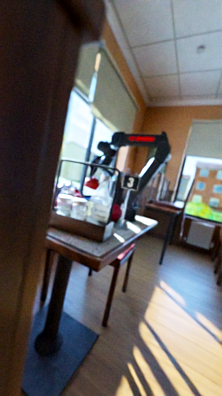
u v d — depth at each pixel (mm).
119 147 876
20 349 139
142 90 3111
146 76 2752
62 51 109
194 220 3136
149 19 1841
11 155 95
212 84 2612
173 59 2302
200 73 2444
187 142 3285
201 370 892
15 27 83
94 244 405
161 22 1845
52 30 100
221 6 1581
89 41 126
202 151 3054
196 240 3014
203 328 1198
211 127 2997
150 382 783
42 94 103
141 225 754
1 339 119
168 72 2560
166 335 1068
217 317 1352
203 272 2195
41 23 93
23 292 127
